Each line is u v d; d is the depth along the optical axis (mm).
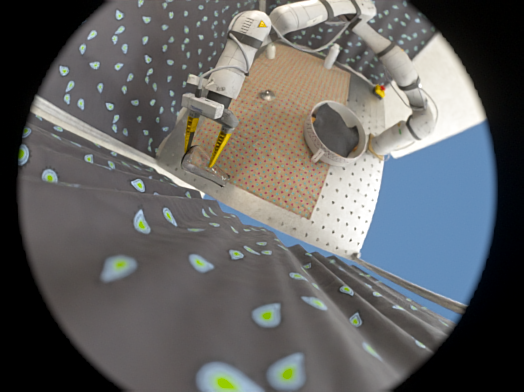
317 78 543
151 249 80
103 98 168
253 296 94
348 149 432
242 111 513
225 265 125
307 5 104
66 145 67
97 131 181
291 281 140
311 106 518
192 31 265
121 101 229
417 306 95
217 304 66
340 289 164
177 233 137
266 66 550
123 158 294
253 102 512
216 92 229
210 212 342
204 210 311
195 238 136
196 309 54
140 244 80
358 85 550
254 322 64
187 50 321
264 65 551
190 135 307
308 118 418
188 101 211
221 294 78
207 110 214
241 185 478
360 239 454
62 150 59
